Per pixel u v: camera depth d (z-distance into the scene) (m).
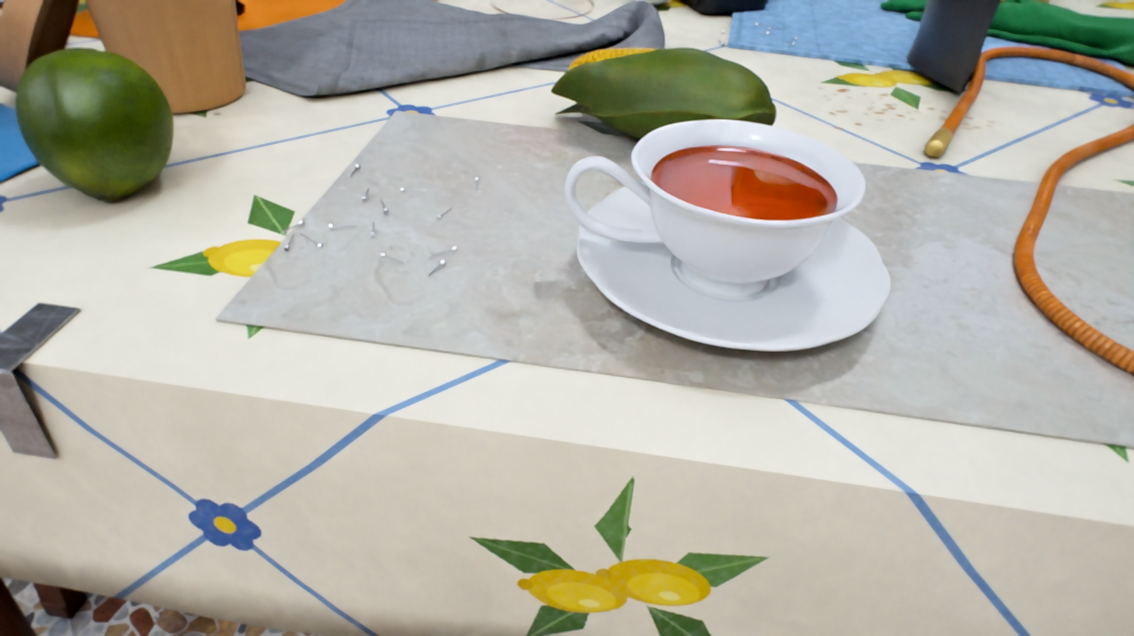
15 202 0.397
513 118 0.522
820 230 0.316
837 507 0.279
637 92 0.461
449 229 0.397
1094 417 0.307
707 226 0.310
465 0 0.752
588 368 0.314
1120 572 0.274
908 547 0.283
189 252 0.369
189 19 0.465
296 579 0.349
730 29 0.720
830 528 0.284
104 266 0.356
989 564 0.281
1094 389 0.321
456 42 0.635
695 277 0.354
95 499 0.341
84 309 0.329
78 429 0.315
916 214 0.438
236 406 0.296
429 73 0.560
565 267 0.374
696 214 0.304
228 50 0.497
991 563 0.280
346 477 0.307
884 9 0.797
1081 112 0.592
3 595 0.607
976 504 0.270
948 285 0.380
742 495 0.282
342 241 0.382
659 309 0.327
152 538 0.351
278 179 0.433
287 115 0.505
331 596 0.353
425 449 0.293
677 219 0.319
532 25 0.675
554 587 0.330
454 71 0.571
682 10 0.764
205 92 0.495
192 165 0.441
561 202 0.427
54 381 0.303
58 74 0.361
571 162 0.469
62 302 0.332
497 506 0.303
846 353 0.331
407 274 0.361
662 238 0.341
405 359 0.314
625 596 0.327
